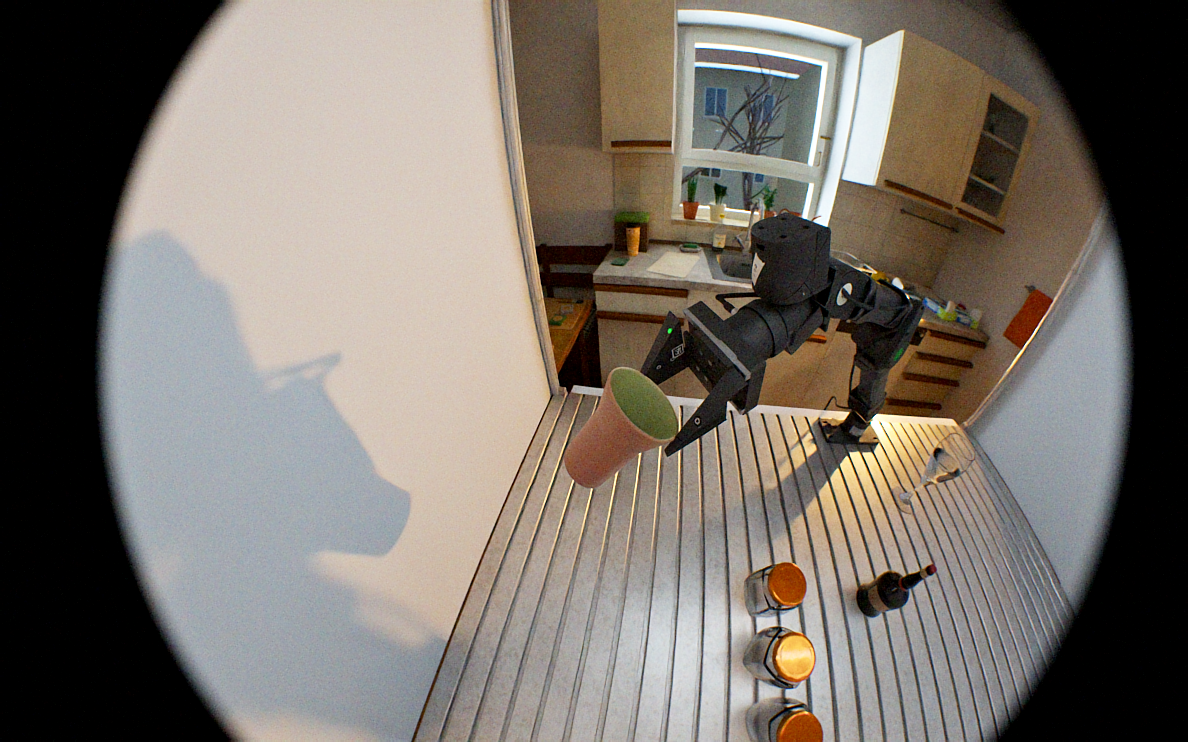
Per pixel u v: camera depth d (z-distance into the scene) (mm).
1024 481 308
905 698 172
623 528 474
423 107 216
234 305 95
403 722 182
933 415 1216
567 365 1730
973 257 902
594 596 391
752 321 240
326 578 153
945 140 624
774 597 287
